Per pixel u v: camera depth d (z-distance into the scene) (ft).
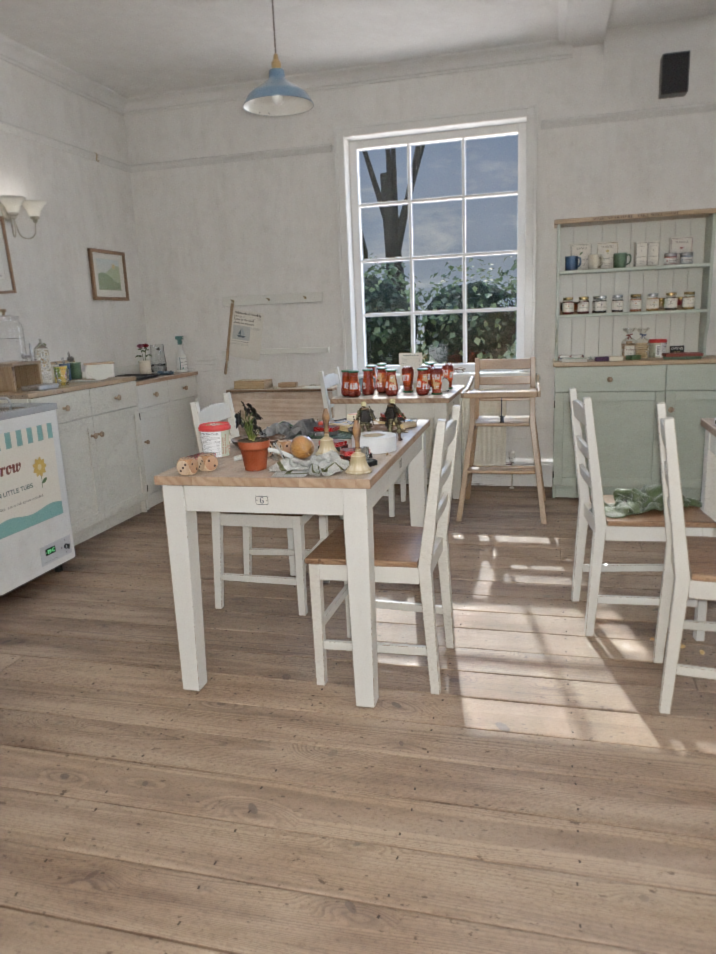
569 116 14.690
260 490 7.201
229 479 7.171
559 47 14.352
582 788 6.058
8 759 6.820
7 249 13.315
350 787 6.205
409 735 6.928
